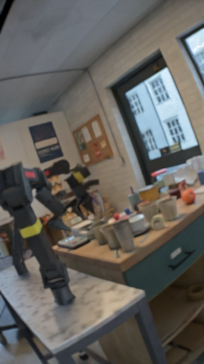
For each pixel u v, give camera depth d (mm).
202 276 1176
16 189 649
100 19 2075
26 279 1042
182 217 1027
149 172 3189
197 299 1103
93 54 2864
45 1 1540
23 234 681
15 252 1120
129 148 3183
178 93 2470
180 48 2065
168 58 2217
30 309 725
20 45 2071
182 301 1148
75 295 749
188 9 1798
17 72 2615
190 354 1026
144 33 2321
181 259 968
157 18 2113
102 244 1084
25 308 741
